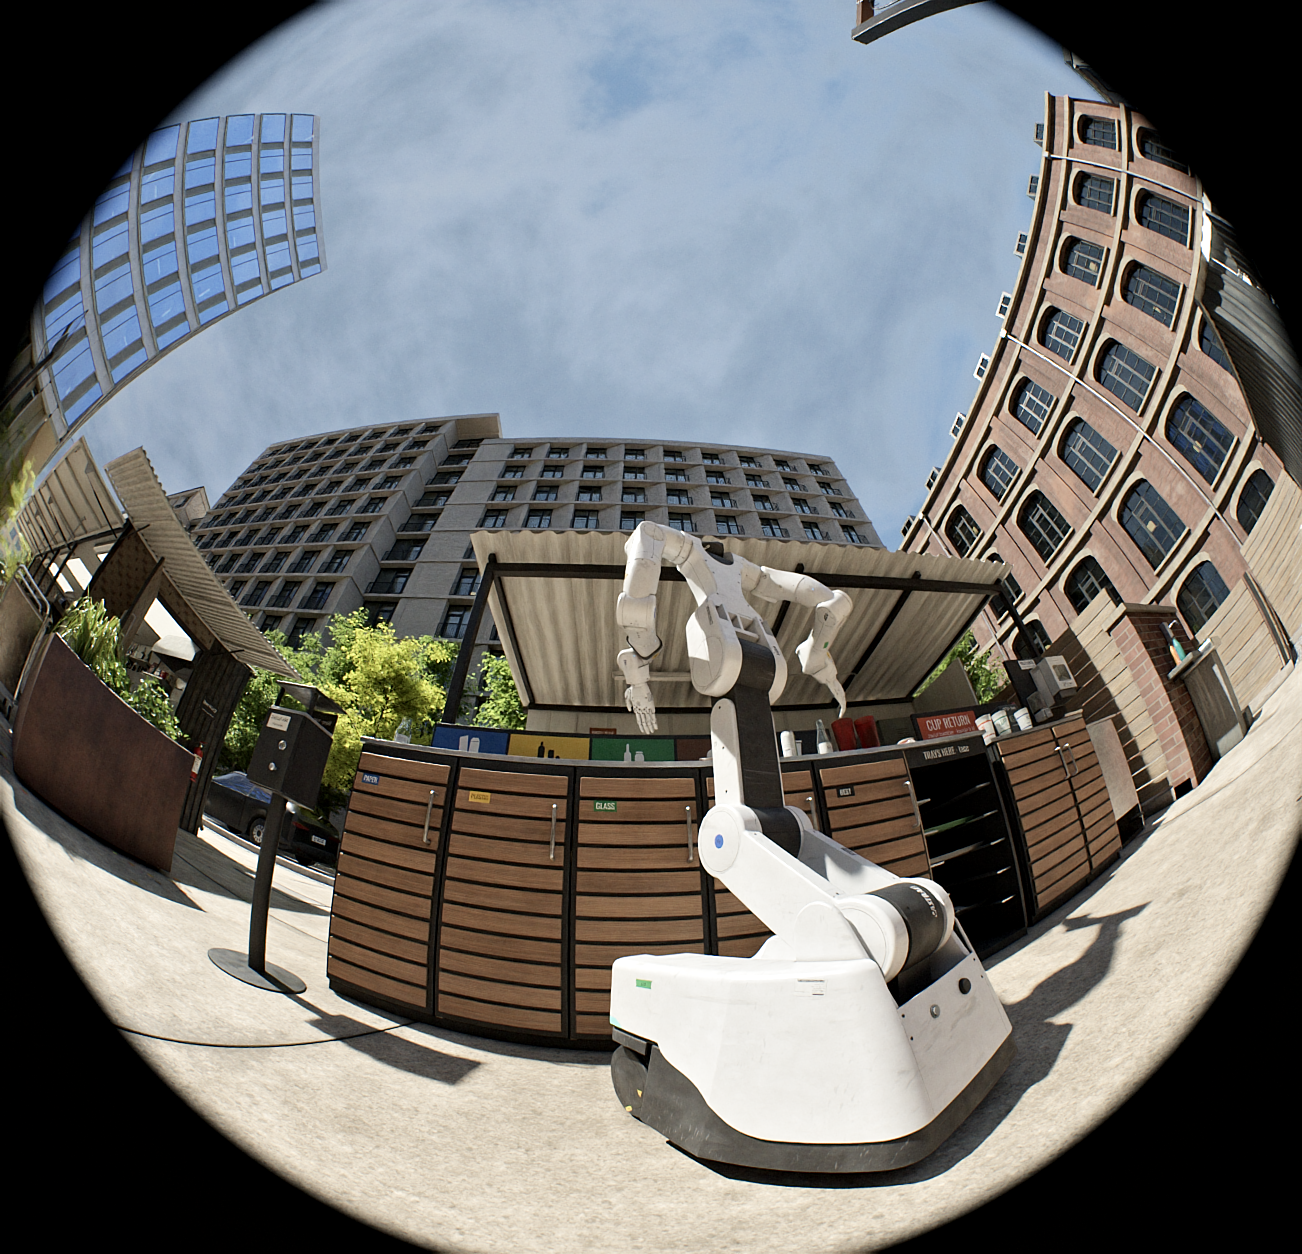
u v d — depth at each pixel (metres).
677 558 1.283
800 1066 0.263
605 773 1.261
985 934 0.991
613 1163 0.196
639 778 1.259
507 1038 0.684
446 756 1.235
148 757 0.780
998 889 1.046
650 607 1.033
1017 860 1.085
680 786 1.238
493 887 0.974
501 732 1.885
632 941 0.921
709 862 0.732
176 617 2.436
